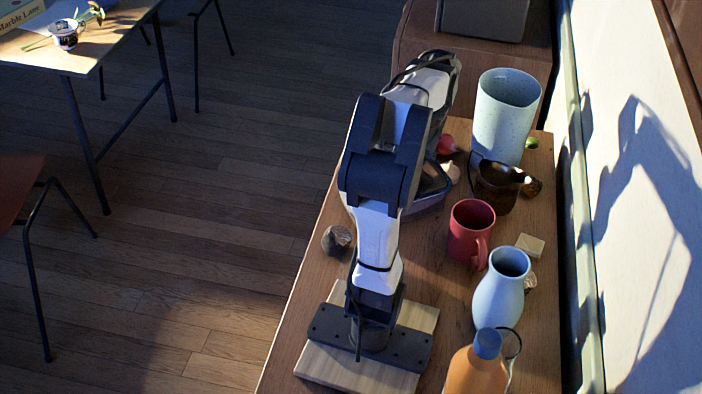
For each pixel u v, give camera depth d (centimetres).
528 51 174.4
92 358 178.9
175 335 187.9
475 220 119.3
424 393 94.9
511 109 121.9
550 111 177.5
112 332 186.4
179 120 268.7
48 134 253.9
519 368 99.6
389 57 322.5
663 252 70.7
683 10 71.2
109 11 198.8
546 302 110.4
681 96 73.3
